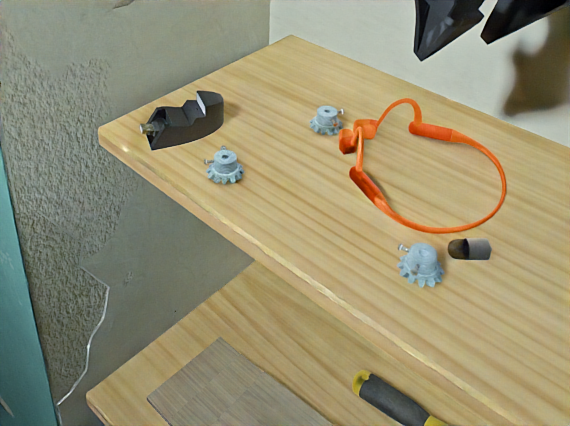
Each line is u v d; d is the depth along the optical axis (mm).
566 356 379
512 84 608
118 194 710
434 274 431
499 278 438
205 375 785
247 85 686
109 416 739
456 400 369
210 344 828
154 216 768
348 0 724
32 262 646
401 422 720
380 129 611
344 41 746
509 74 607
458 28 391
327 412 748
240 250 938
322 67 725
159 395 759
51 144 620
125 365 805
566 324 401
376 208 507
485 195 521
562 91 574
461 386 364
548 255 458
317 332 855
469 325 402
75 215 670
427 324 403
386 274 443
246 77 702
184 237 825
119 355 796
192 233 836
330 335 851
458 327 401
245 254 952
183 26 710
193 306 889
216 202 513
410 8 667
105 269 730
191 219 825
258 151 577
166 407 744
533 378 365
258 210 504
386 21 694
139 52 672
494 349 385
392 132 606
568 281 434
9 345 793
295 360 815
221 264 911
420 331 398
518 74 601
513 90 609
